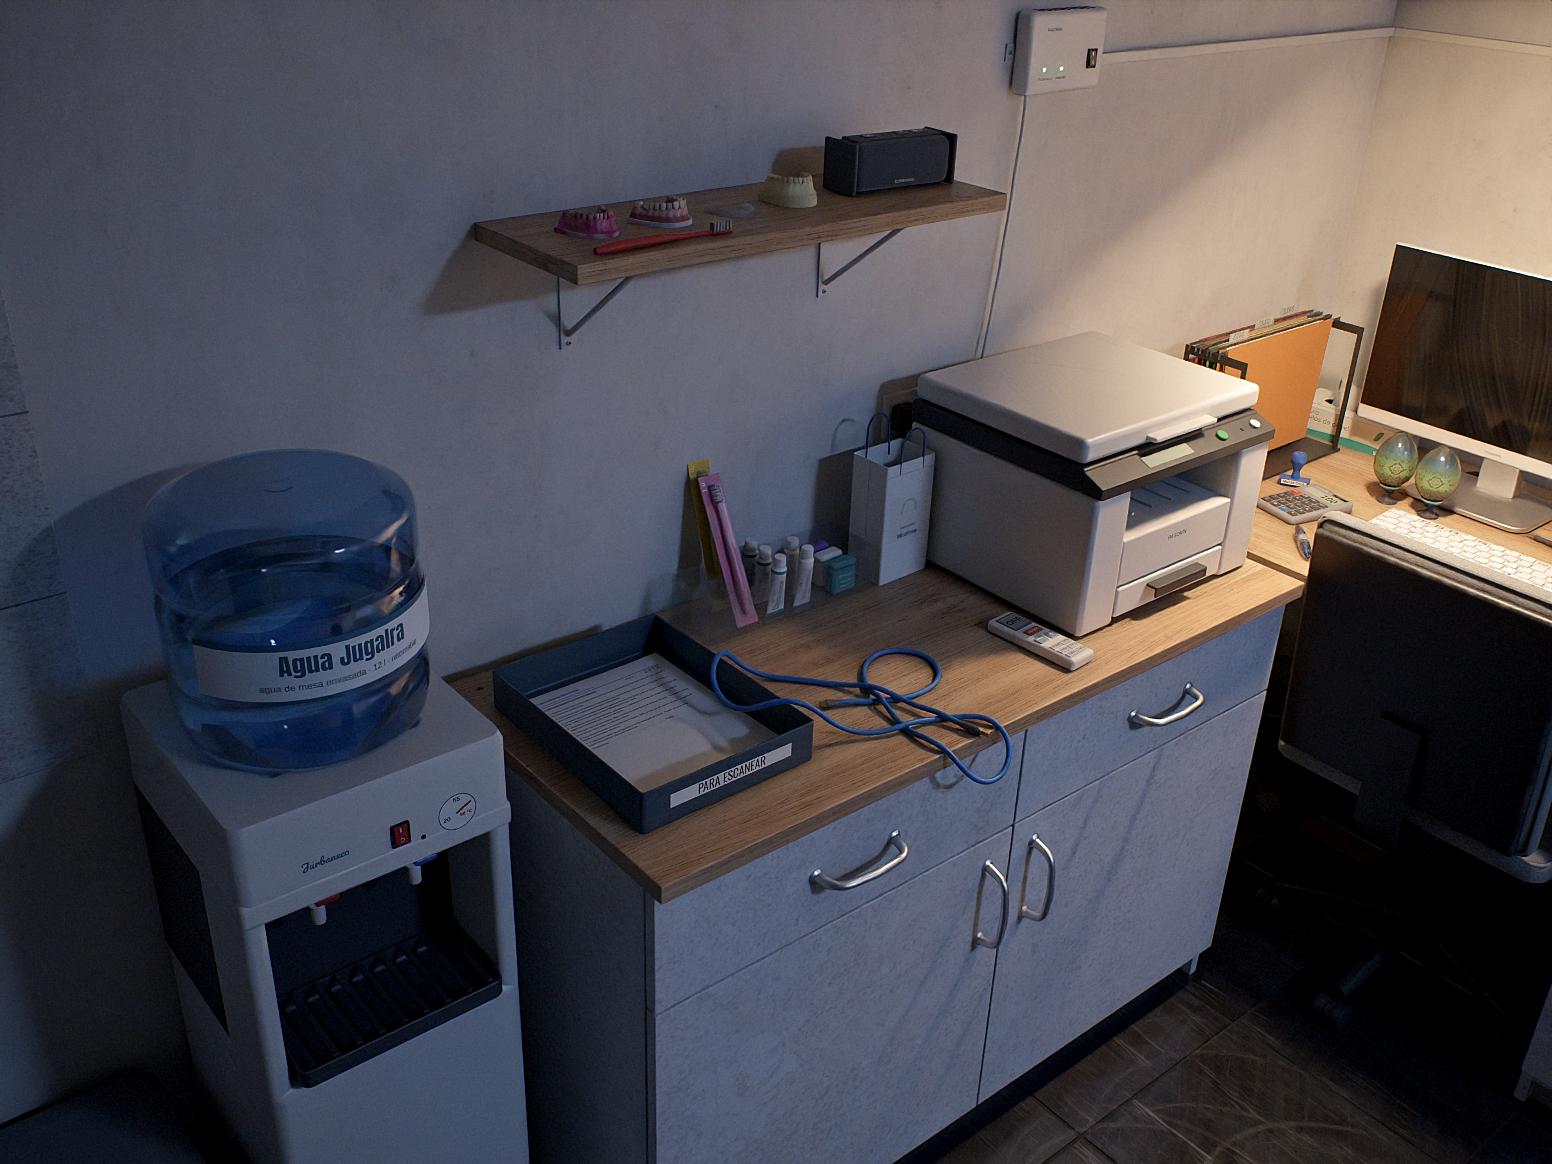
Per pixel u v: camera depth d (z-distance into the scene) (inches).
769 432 82.74
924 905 75.77
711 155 73.00
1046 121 87.72
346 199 61.83
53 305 56.00
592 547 77.61
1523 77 101.59
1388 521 99.61
